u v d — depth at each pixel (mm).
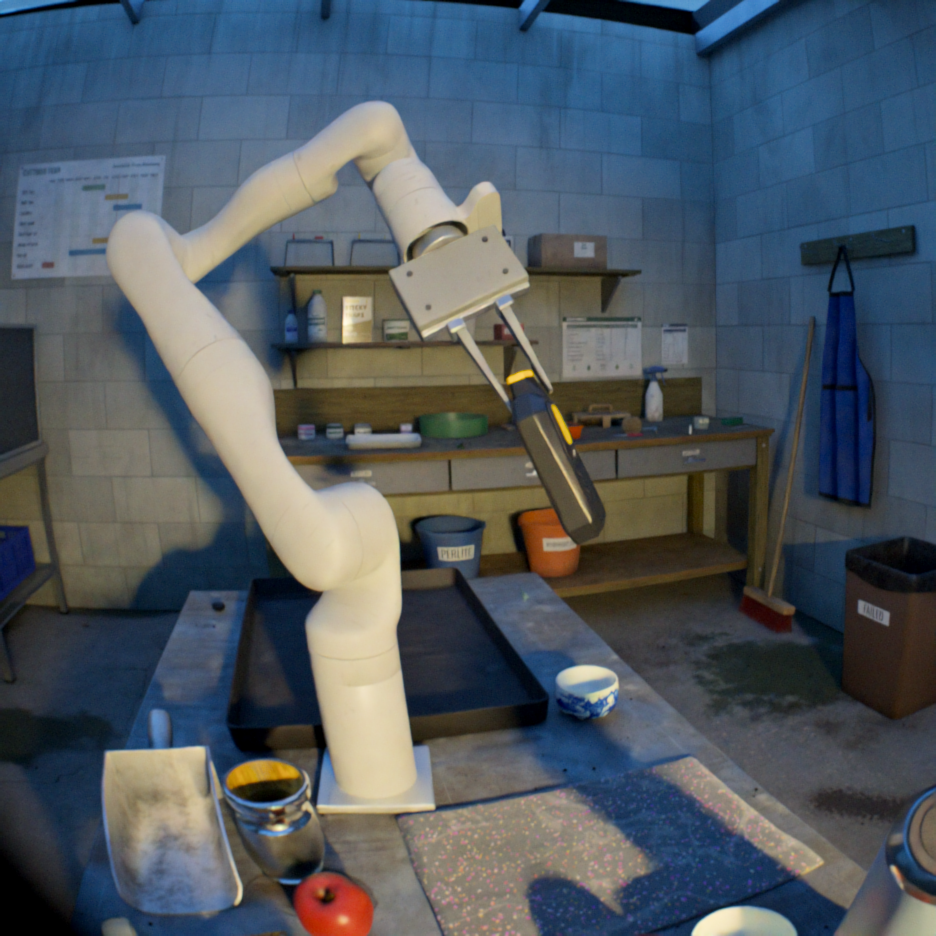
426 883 478
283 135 3021
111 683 1999
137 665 2197
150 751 516
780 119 3289
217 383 624
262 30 2942
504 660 977
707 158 3879
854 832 1503
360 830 550
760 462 3230
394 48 3208
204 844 465
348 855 506
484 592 1284
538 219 3520
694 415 3813
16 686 1738
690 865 520
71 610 2549
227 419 613
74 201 2607
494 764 704
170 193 2814
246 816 444
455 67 3332
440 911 442
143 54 2702
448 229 701
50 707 1692
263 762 501
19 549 2261
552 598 1262
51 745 1475
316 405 3099
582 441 2935
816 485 3108
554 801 629
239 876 437
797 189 3199
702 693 2419
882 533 2698
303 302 3090
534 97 3494
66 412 2619
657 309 3776
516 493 3501
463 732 761
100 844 411
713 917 407
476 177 3394
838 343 2869
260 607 1102
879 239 2594
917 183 2497
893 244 2607
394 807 587
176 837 462
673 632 3011
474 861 519
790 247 3269
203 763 547
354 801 585
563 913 453
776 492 3395
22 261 2500
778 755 1953
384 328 3111
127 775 497
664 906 462
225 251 756
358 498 628
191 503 2878
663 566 3241
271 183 723
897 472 2632
